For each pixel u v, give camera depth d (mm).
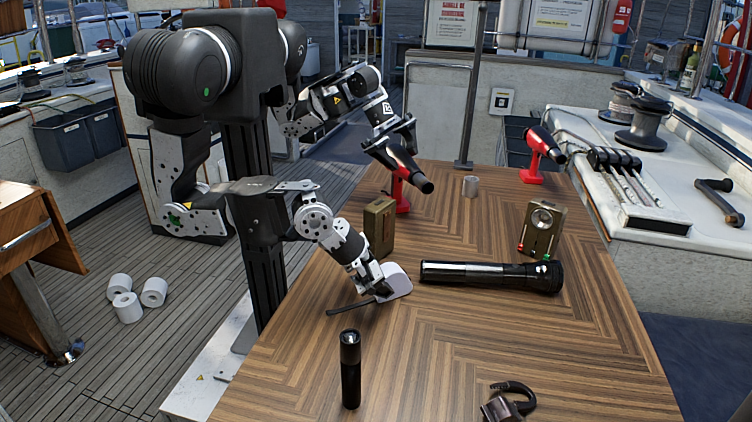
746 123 1349
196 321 1711
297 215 526
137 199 2746
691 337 840
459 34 2548
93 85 2485
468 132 1154
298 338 591
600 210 1012
